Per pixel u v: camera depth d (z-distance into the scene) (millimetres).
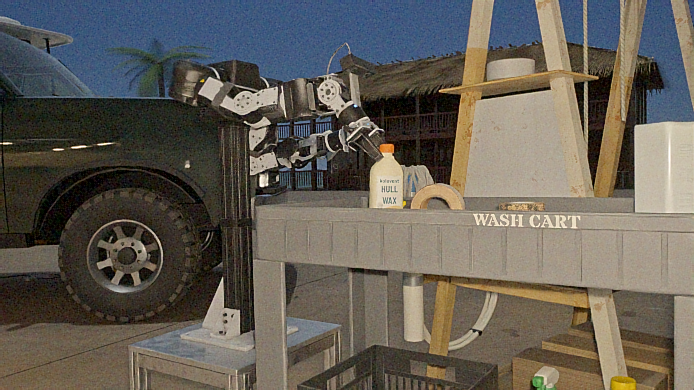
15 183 3527
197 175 3586
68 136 3538
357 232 1074
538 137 1499
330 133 1677
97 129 3552
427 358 1443
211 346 1516
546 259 886
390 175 1233
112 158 3551
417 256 1008
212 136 3582
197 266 3737
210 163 3586
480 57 1630
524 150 1534
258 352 1227
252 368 1374
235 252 1580
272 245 1190
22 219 3551
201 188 3584
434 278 1756
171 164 3573
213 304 1636
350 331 1544
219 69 1527
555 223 872
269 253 1196
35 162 3527
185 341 1568
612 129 2254
